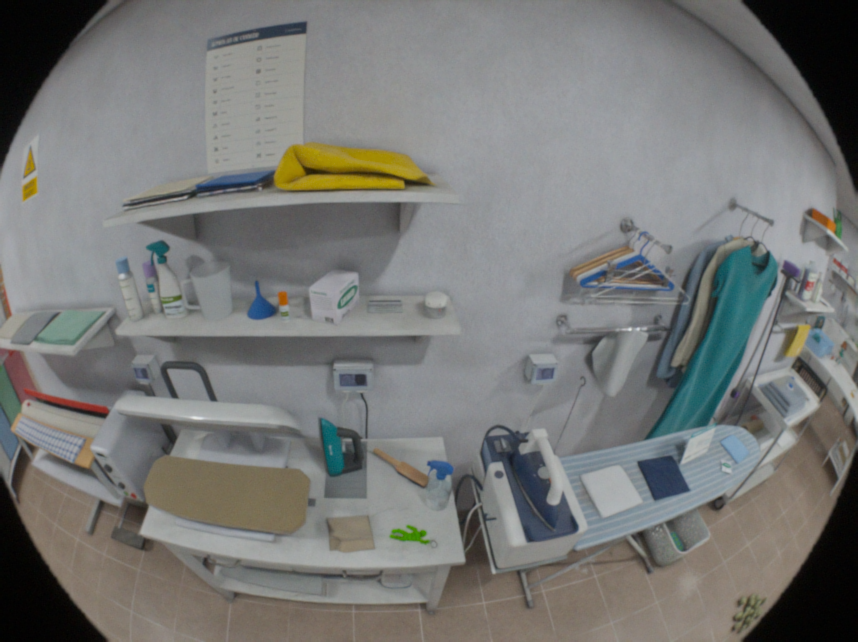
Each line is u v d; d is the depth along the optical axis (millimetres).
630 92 839
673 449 1192
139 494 1014
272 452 1218
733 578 1160
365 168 641
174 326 903
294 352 1200
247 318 966
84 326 865
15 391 1396
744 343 1175
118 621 777
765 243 1157
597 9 693
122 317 1045
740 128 876
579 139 921
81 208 806
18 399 1401
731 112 845
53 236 818
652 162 962
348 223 999
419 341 1161
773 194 1025
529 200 1012
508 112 873
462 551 973
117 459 922
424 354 1256
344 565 904
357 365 1204
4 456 908
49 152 642
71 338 790
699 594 1175
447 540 1008
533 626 1261
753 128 869
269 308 984
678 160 958
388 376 1290
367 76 791
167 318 938
